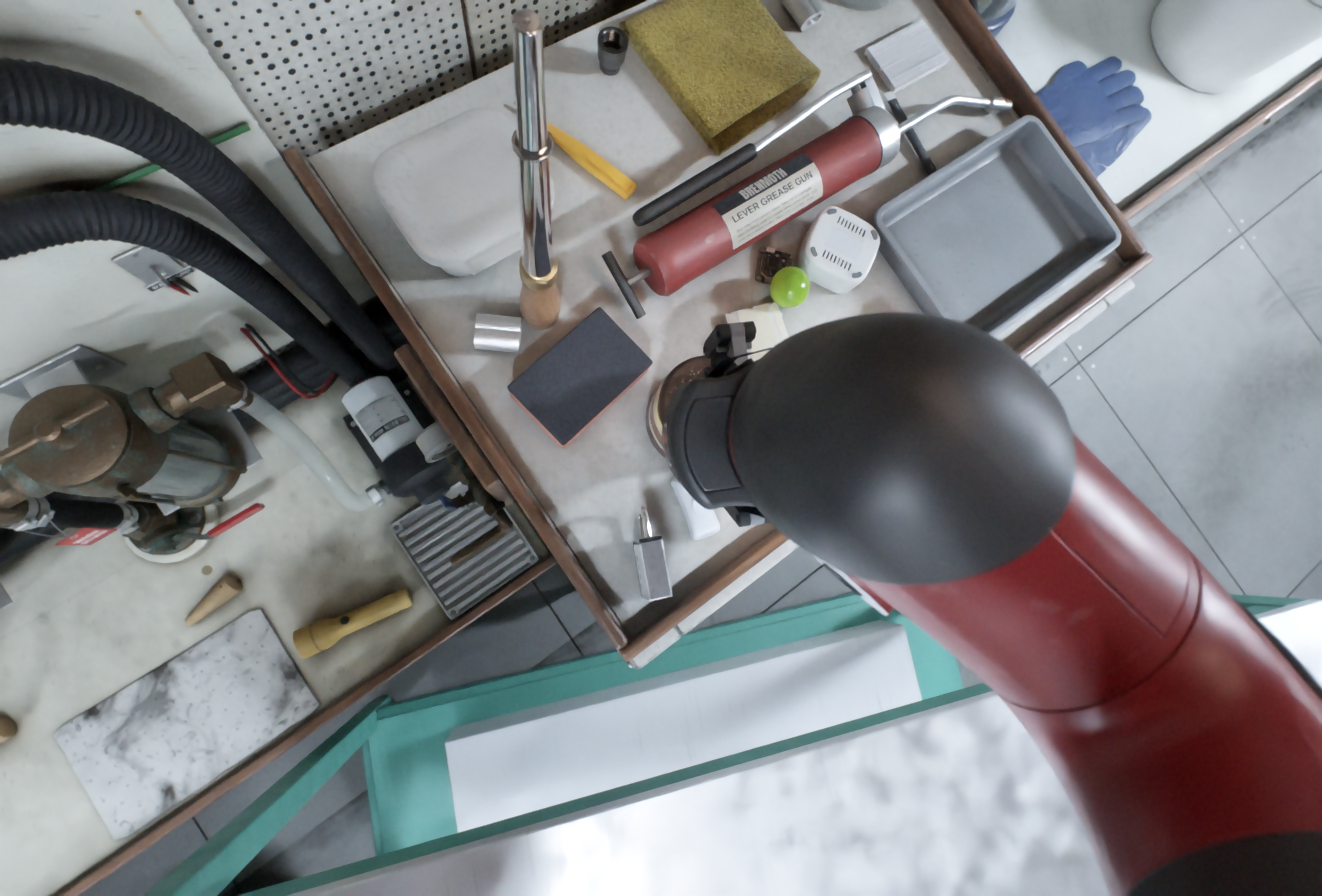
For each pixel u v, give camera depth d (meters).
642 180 0.625
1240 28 0.840
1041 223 0.699
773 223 0.599
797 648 1.287
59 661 0.909
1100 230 0.687
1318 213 2.044
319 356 0.837
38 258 0.538
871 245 0.624
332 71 0.569
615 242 0.609
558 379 0.547
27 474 0.609
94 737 0.899
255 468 0.996
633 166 0.625
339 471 1.017
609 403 0.556
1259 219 2.010
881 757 0.604
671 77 0.629
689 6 0.649
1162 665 0.198
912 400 0.176
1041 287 0.676
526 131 0.315
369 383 0.957
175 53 0.459
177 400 0.664
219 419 0.870
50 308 0.592
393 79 0.619
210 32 0.476
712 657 1.322
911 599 0.208
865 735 0.605
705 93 0.634
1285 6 0.794
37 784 0.882
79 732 0.897
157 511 0.890
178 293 0.677
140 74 0.457
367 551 1.006
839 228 0.620
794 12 0.674
